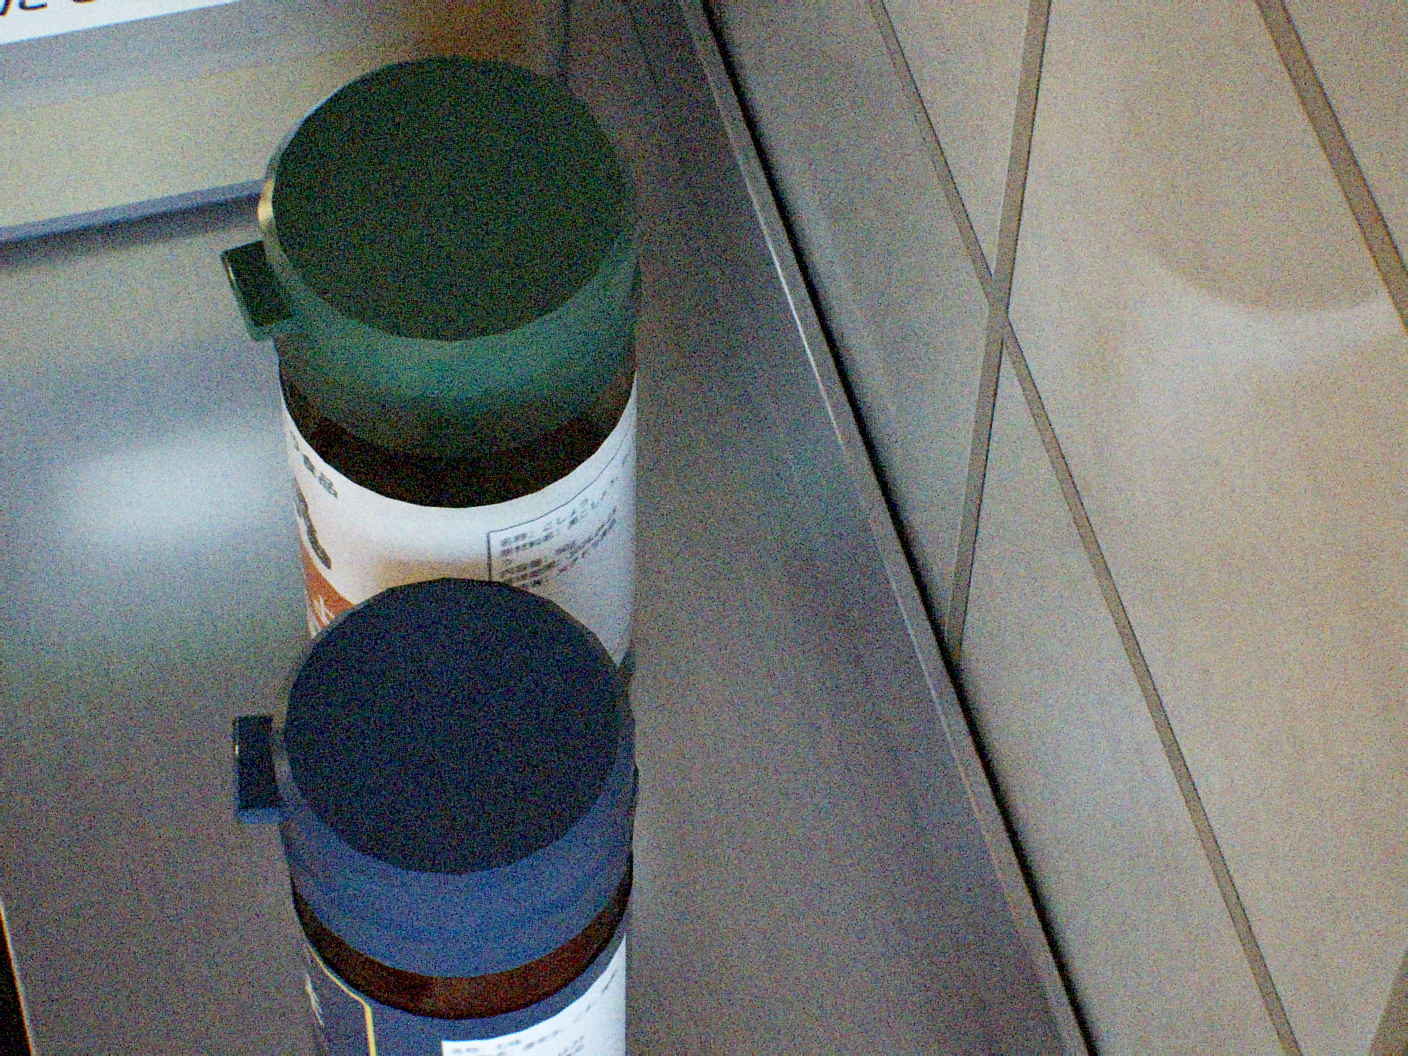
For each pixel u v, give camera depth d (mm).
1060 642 436
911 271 463
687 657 522
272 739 418
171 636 523
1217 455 364
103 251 554
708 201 552
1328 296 325
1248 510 359
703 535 532
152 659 521
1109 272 385
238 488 535
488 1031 437
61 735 515
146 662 521
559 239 443
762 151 530
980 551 462
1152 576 394
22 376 543
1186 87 349
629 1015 468
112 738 515
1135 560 399
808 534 532
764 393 544
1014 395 431
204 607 525
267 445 538
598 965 440
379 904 415
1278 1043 389
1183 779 400
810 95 494
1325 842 359
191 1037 493
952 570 478
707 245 556
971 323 442
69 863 505
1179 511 380
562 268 441
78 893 503
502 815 413
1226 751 383
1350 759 347
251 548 530
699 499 535
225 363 545
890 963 500
